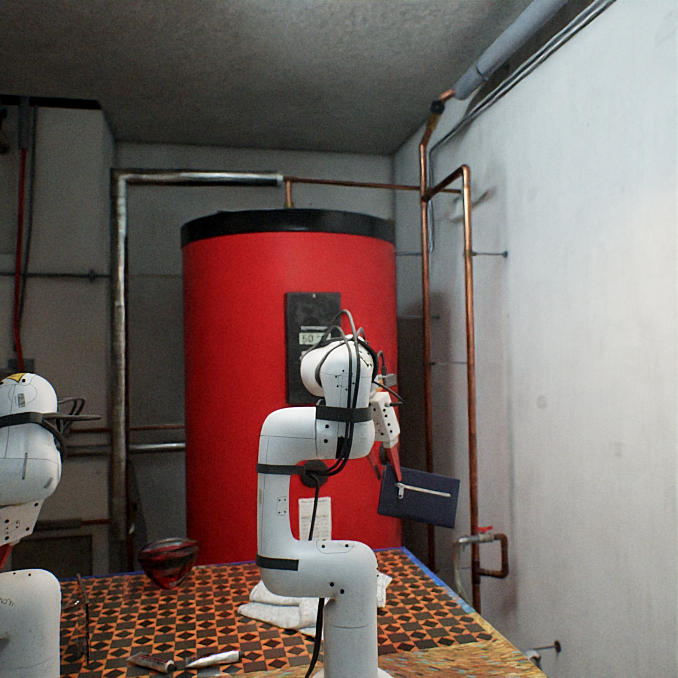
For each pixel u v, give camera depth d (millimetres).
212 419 2053
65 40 2103
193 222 2119
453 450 2664
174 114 2768
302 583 900
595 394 1707
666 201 1439
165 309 3136
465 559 2561
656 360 1478
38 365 2631
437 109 2305
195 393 2123
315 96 2606
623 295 1589
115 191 2216
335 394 930
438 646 1277
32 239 2637
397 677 1161
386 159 3402
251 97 2604
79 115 2688
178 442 2662
